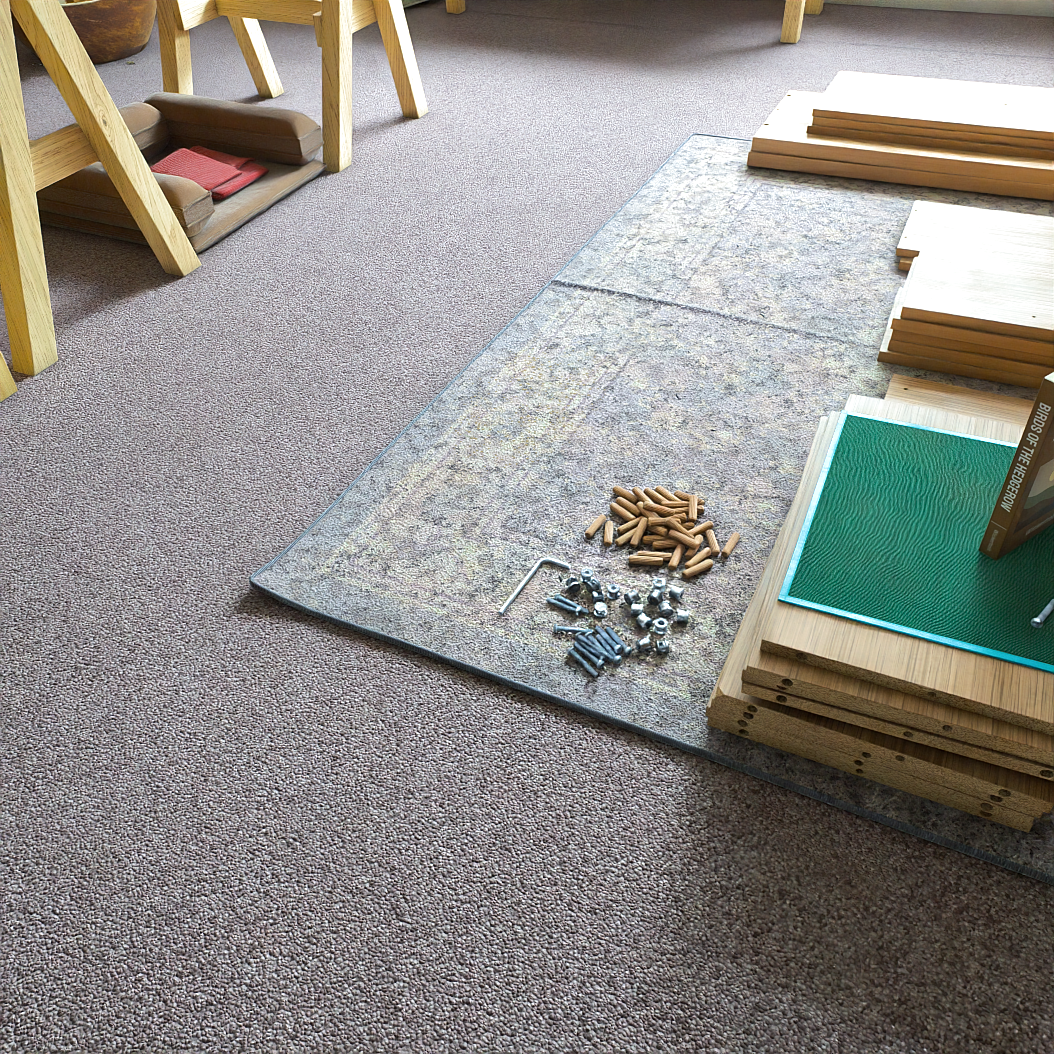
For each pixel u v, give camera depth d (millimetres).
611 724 997
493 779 951
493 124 2330
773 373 1469
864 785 928
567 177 2077
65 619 1131
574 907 851
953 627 889
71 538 1238
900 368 1470
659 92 2468
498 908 852
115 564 1199
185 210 1764
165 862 895
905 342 1455
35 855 905
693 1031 773
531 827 911
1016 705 825
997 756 845
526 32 2902
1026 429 867
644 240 1823
